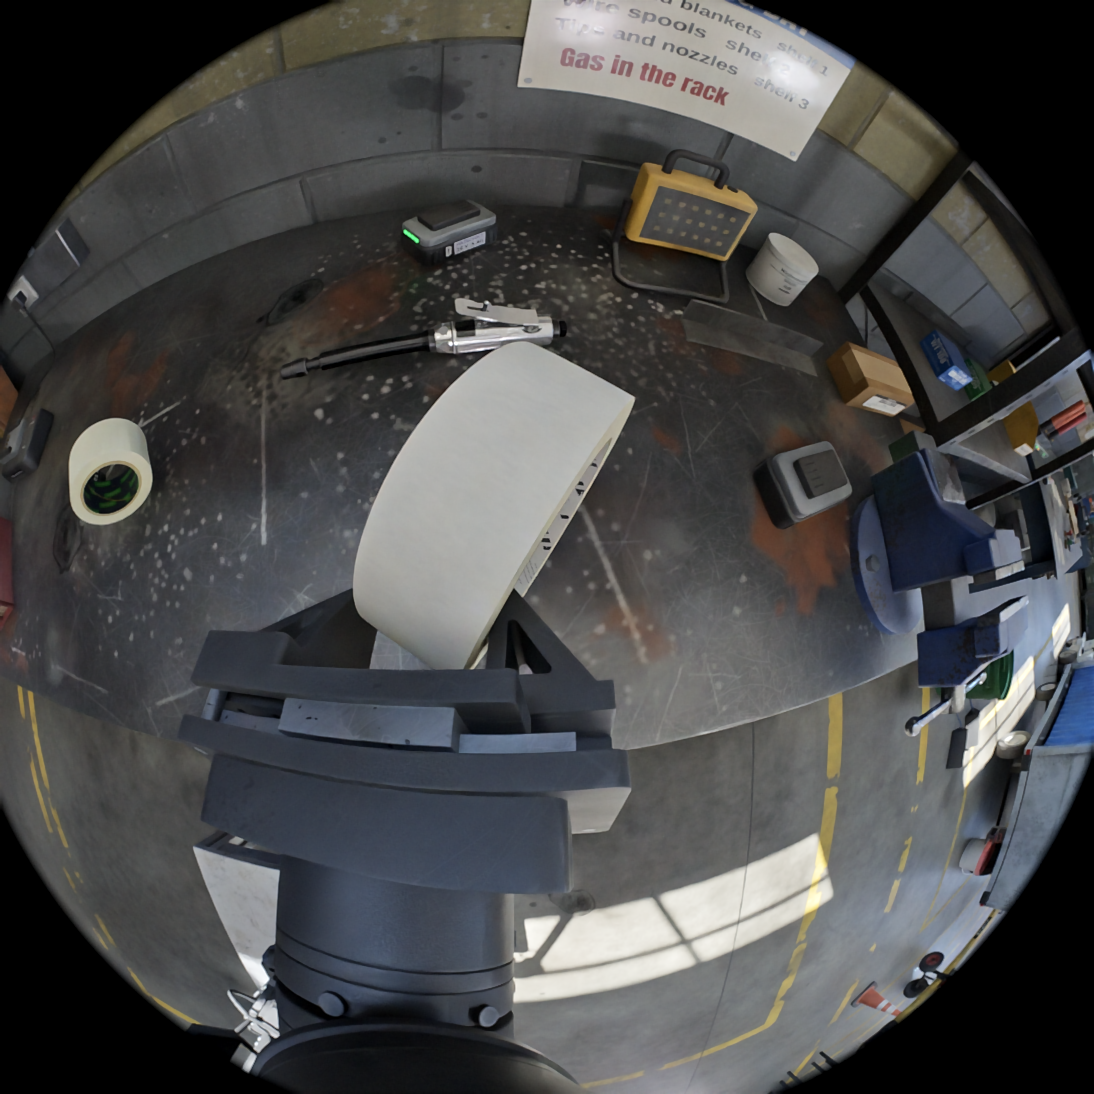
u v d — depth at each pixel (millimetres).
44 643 248
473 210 384
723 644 363
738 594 376
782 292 465
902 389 423
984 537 229
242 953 289
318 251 419
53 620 260
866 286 506
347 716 75
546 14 135
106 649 276
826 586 392
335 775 64
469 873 54
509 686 75
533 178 429
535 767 64
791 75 152
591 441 92
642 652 353
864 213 364
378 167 366
